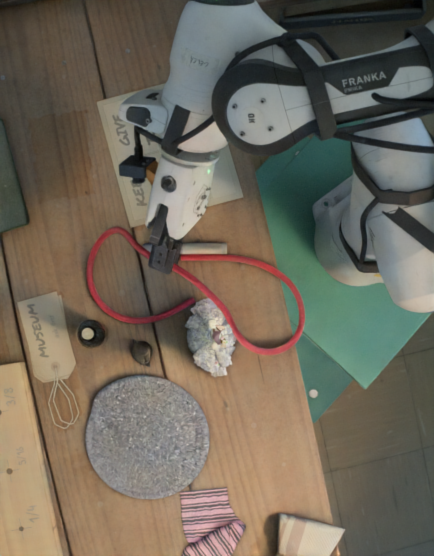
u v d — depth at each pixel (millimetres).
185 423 1223
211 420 1230
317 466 1226
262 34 901
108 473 1219
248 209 1244
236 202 1245
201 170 1007
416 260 998
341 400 1987
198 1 893
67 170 1248
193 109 943
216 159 1008
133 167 1040
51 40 1258
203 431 1222
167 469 1219
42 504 1187
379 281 1369
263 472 1226
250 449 1227
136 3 1260
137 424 1223
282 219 1386
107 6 1260
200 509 1221
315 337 1377
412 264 1001
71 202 1245
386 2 1830
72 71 1255
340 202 1301
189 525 1220
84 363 1234
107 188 1246
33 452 1190
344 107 818
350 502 1975
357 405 1986
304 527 1198
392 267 1019
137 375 1228
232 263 1240
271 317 1236
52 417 1229
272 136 842
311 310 1379
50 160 1249
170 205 1008
